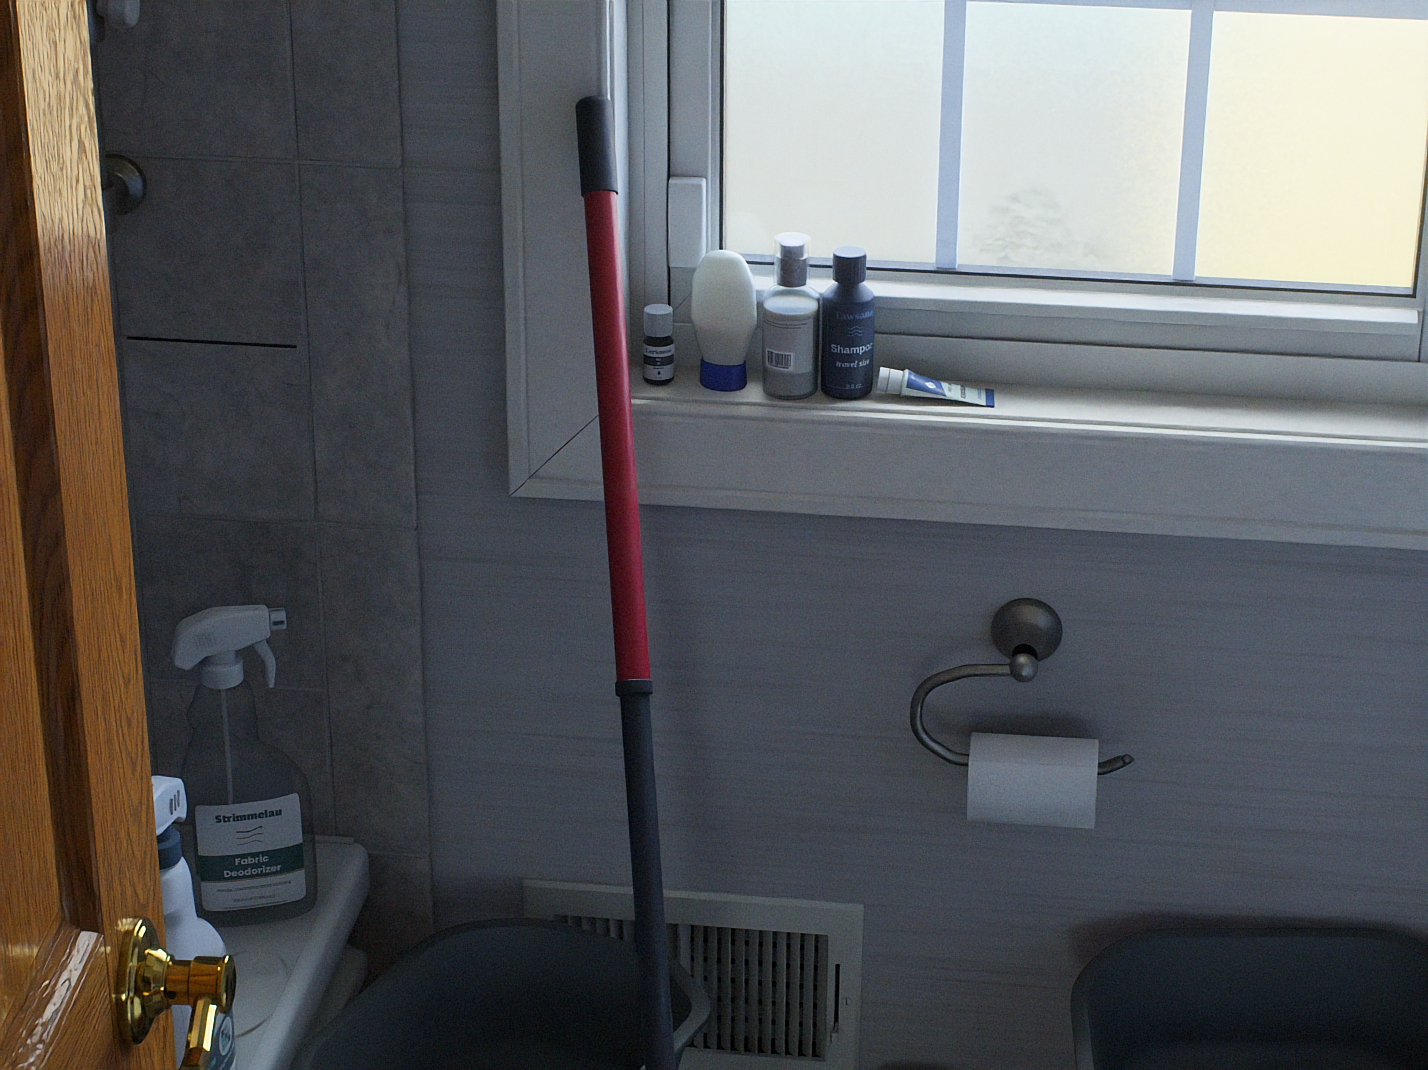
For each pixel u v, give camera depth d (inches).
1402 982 99.44
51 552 56.93
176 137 93.86
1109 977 98.83
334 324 95.83
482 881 104.34
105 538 59.91
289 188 94.08
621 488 88.85
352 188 93.81
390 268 94.77
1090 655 97.70
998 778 95.98
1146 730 98.57
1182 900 101.07
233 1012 94.55
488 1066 100.78
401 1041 98.11
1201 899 100.96
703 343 95.85
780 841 102.13
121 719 61.61
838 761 100.54
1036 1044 104.21
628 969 99.44
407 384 96.37
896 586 97.56
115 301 96.54
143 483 99.10
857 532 96.94
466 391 96.64
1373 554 94.94
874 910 102.79
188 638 94.87
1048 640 97.00
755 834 102.14
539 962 100.84
